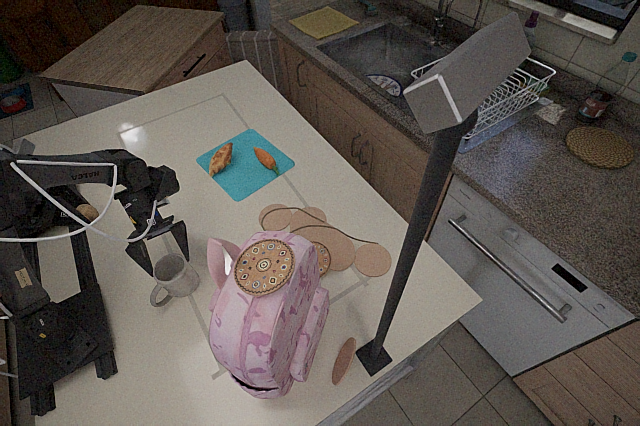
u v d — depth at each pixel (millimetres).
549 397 1248
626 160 1014
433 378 1497
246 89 1393
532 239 955
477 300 808
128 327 804
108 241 959
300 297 566
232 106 1325
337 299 824
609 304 845
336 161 1115
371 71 1728
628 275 805
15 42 3003
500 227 1038
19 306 620
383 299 820
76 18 3126
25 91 3061
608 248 851
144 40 1730
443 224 1290
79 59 1638
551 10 1179
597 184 978
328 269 855
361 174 1677
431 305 806
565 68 1214
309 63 1593
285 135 1206
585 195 956
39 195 683
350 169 1090
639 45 1016
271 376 529
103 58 1634
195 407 696
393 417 1414
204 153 1163
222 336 494
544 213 924
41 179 562
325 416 677
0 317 616
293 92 1938
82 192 1079
